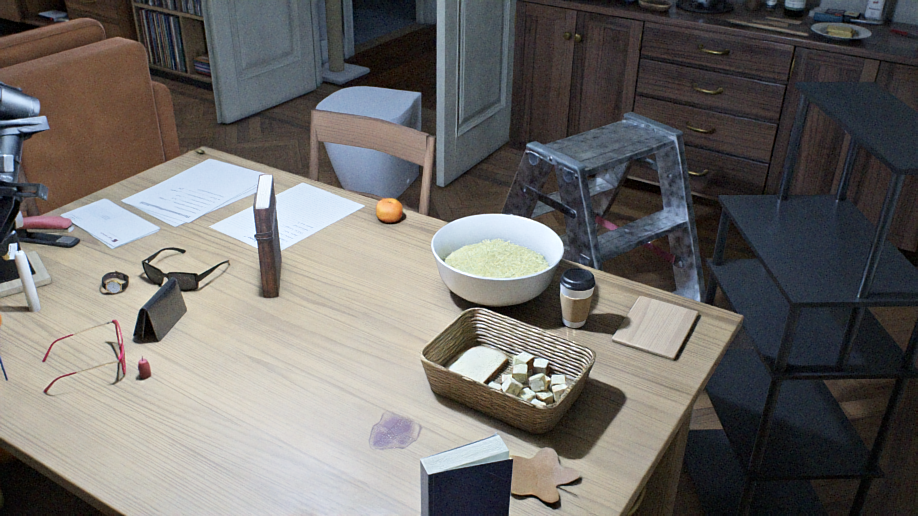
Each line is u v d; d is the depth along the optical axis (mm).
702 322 1646
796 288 1663
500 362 1496
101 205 2019
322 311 1657
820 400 2076
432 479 1046
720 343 1587
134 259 1815
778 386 1737
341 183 3622
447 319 1640
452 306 1679
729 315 1669
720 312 1677
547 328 1620
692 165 3387
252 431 1360
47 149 2871
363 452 1323
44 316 1626
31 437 1339
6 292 1679
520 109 3710
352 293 1714
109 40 3086
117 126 3086
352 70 5203
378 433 1360
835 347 1795
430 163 2160
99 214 1980
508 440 1352
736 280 2021
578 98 3534
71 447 1321
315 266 1802
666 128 2455
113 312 1642
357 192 2327
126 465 1290
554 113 3631
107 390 1441
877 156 1549
